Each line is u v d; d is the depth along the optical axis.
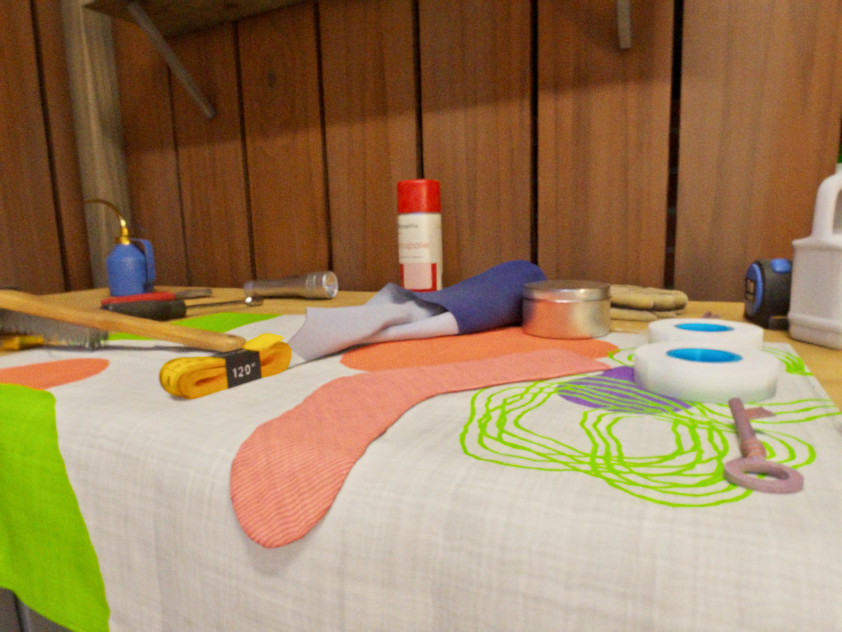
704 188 0.744
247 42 1.050
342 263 1.029
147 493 0.289
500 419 0.298
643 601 0.178
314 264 1.062
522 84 0.831
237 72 1.077
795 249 0.468
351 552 0.227
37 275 1.164
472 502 0.215
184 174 1.178
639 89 0.758
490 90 0.854
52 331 0.509
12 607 0.494
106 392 0.368
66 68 1.193
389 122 0.939
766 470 0.220
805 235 0.700
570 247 0.836
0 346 0.537
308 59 0.994
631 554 0.185
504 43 0.833
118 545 0.302
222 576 0.260
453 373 0.385
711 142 0.731
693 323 0.455
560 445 0.259
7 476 0.348
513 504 0.210
